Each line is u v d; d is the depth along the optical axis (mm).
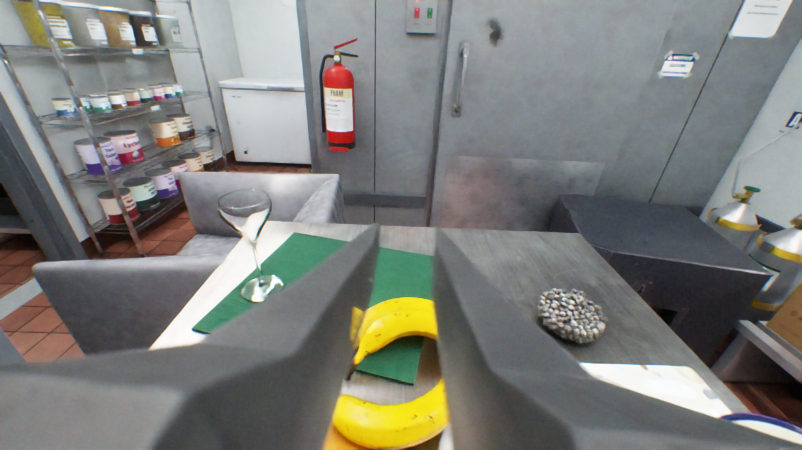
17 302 1610
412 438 281
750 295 1186
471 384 58
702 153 1826
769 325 1283
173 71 2531
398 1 1473
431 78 1631
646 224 1433
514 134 1699
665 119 1733
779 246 1437
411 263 548
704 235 1367
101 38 1706
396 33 1535
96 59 1931
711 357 1511
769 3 1480
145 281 799
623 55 1519
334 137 1606
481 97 1609
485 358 50
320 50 1569
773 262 1452
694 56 1585
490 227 1974
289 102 3206
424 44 1558
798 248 1398
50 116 1690
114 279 790
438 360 384
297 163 3516
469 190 1854
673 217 1511
